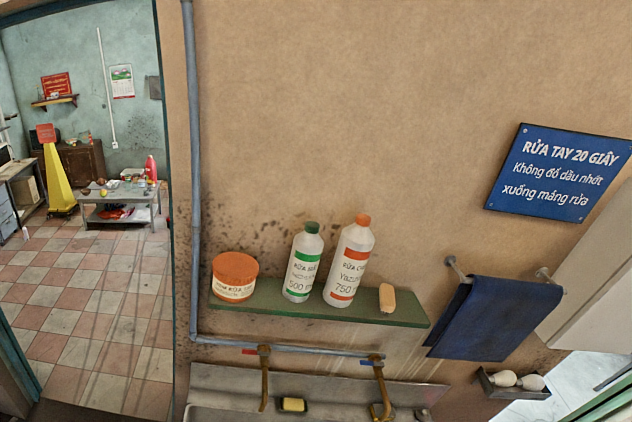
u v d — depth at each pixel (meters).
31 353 2.543
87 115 4.583
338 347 0.893
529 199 0.404
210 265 0.857
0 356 1.782
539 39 0.265
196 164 0.646
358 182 0.580
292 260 0.661
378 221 0.614
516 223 0.461
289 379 1.011
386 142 0.503
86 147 4.561
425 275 0.641
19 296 3.146
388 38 0.383
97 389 2.198
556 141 0.323
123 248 3.537
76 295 3.027
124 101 4.285
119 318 2.709
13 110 4.670
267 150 0.614
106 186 3.850
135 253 3.427
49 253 3.690
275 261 0.783
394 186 0.551
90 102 4.429
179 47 0.531
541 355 0.608
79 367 2.370
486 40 0.308
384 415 0.690
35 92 4.524
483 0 0.275
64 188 4.142
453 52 0.346
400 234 0.609
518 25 0.270
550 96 0.302
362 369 0.917
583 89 0.268
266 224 0.727
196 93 0.550
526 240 0.468
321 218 0.666
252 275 0.691
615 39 0.207
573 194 0.352
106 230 3.909
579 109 0.287
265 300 0.732
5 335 1.778
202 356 1.111
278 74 0.506
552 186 0.367
